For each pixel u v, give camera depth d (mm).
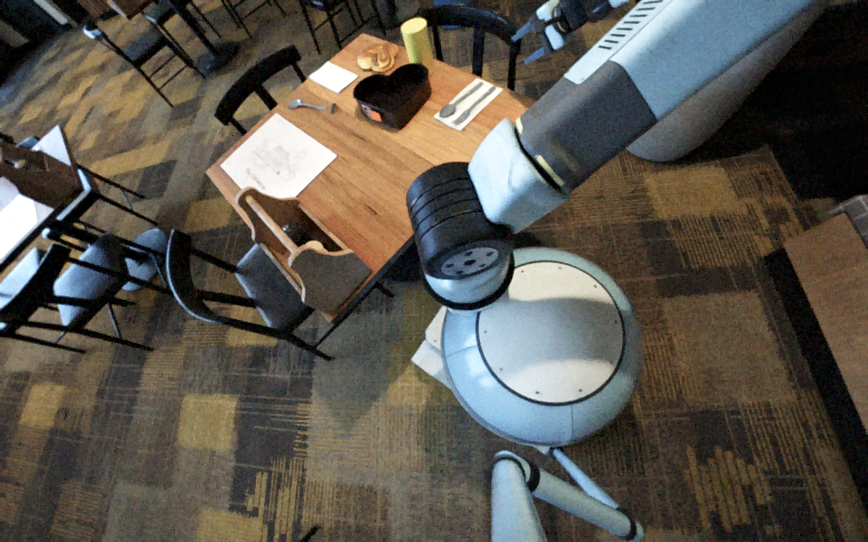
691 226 1319
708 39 223
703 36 222
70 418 1695
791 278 1083
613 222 1408
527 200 339
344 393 1395
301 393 1438
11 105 4180
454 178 399
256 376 1521
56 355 1918
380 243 771
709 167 1398
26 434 1730
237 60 2799
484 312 663
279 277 1140
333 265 618
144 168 2482
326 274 619
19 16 4669
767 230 1236
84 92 3543
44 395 1812
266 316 1095
